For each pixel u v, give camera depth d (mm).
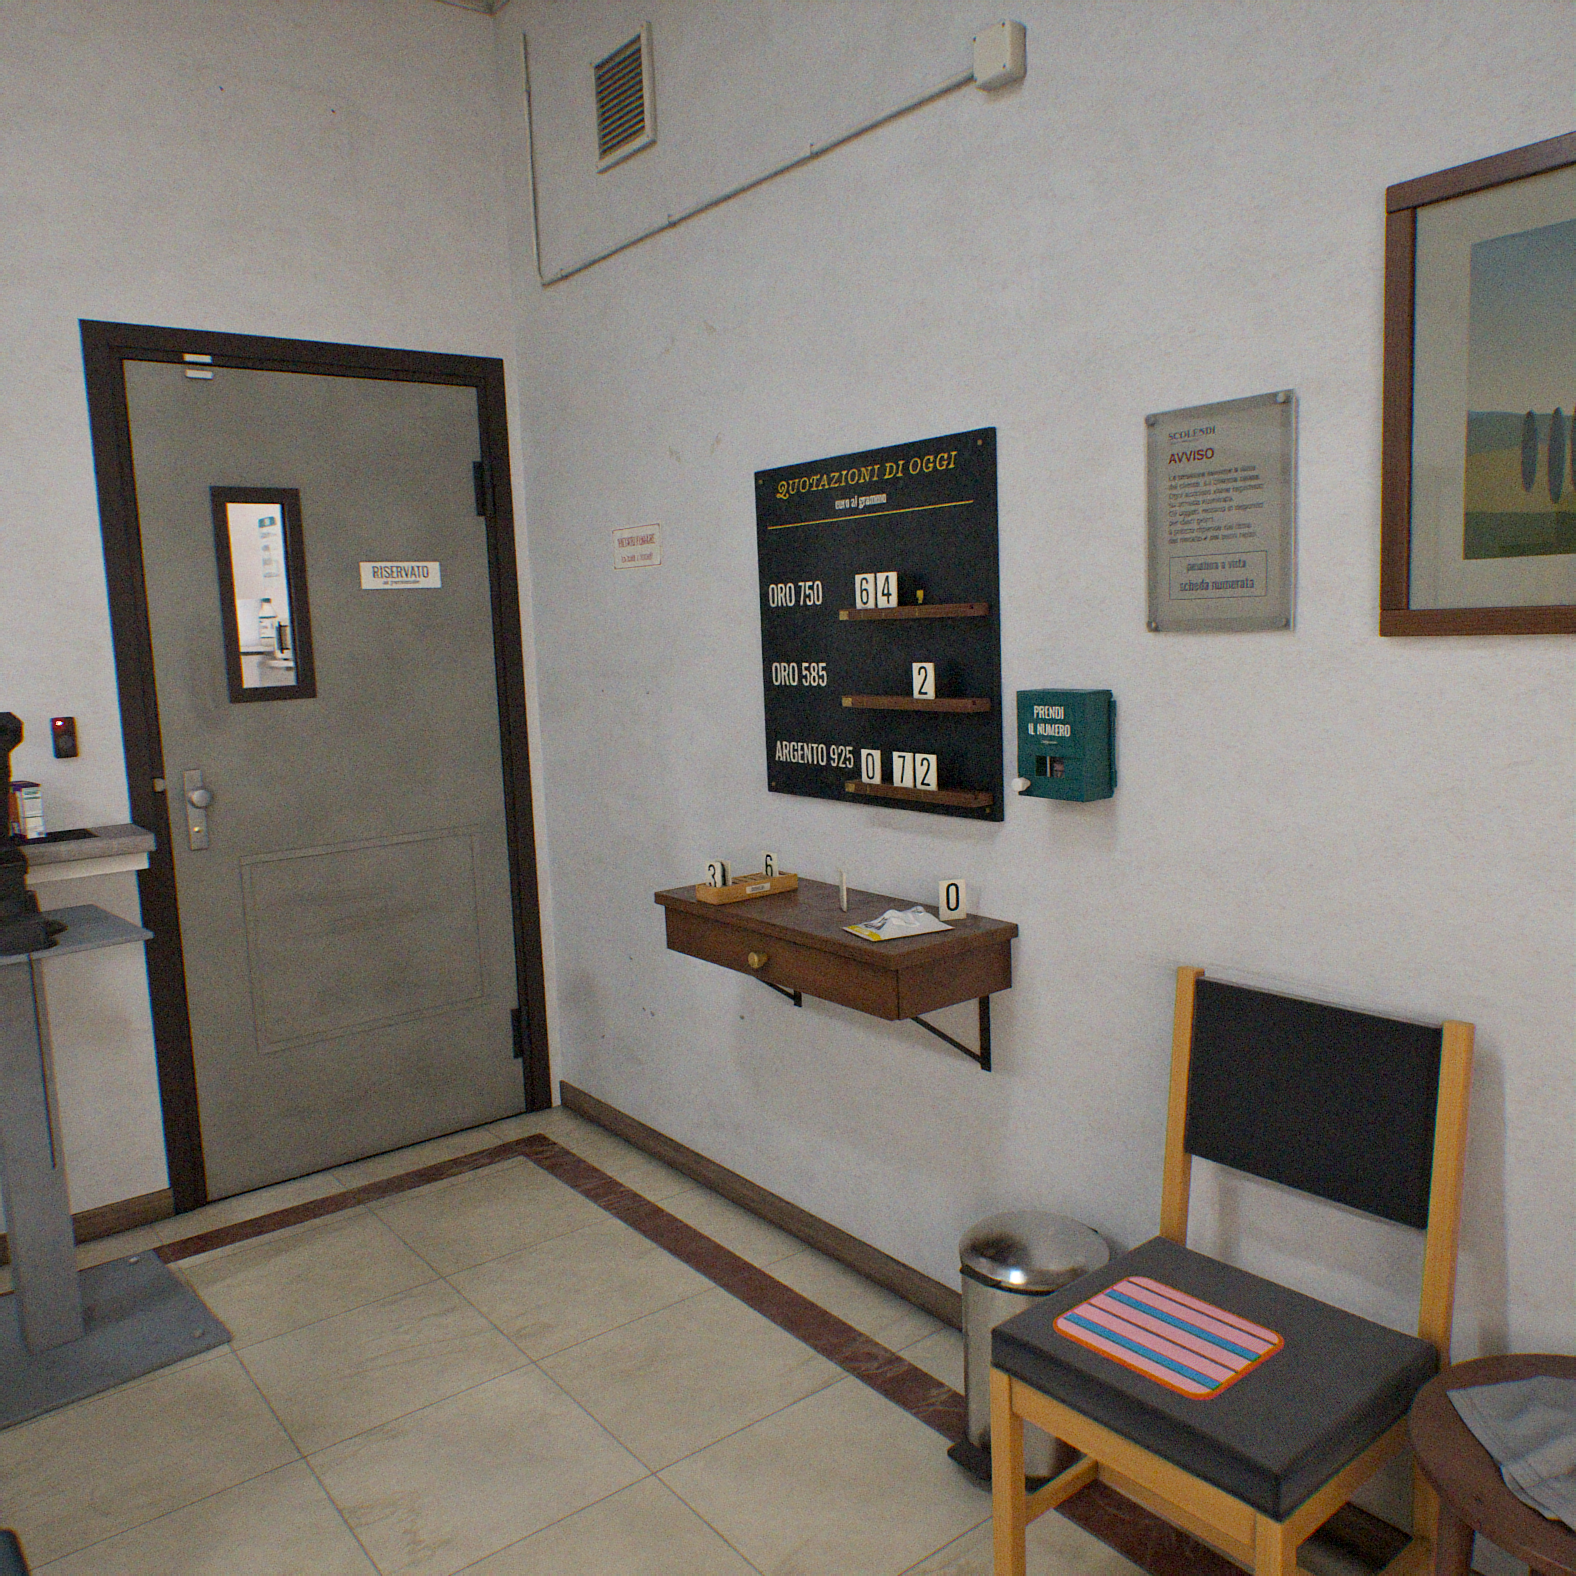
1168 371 2001
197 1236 3163
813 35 2553
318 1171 3515
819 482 2656
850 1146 2845
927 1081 2621
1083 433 2141
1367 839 1828
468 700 3669
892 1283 2761
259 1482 2230
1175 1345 1711
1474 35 1605
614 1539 2055
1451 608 1683
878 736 2597
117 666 3110
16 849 2574
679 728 3208
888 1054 2708
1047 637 2248
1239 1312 1790
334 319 3365
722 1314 2709
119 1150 3198
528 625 3760
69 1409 2466
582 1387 2469
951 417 2371
